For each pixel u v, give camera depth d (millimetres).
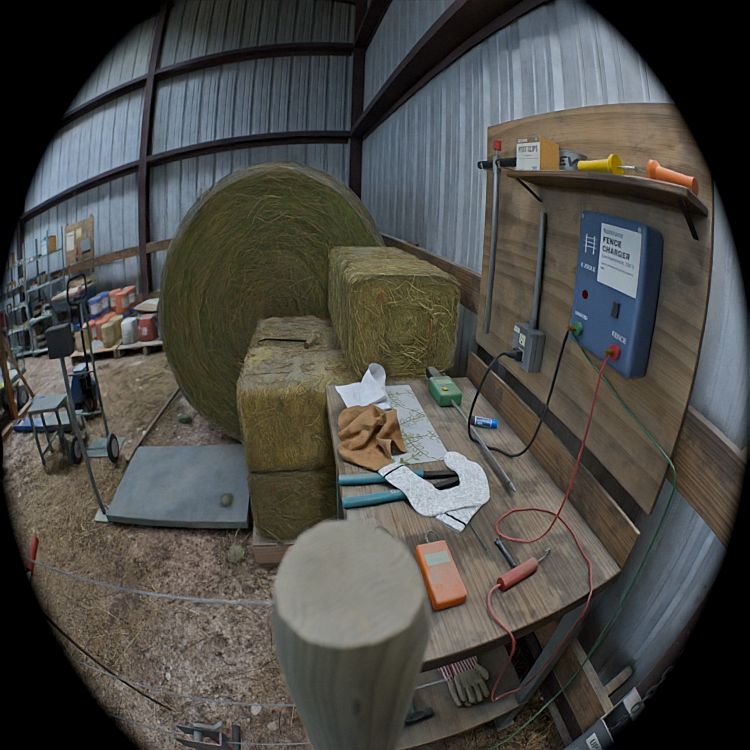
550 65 910
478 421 1158
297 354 1659
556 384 920
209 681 1080
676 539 599
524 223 1006
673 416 498
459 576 637
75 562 1336
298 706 229
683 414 469
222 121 4368
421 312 1416
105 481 1997
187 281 2083
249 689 1098
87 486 1901
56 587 1124
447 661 525
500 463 996
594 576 616
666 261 485
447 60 1752
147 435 2564
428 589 630
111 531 1638
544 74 963
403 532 778
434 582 626
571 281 820
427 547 703
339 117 4764
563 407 890
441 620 581
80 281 4345
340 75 4493
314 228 2168
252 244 2113
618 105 502
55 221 3932
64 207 3921
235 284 2176
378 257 1827
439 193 2197
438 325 1453
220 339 2267
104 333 3790
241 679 1130
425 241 2582
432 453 1036
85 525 1600
